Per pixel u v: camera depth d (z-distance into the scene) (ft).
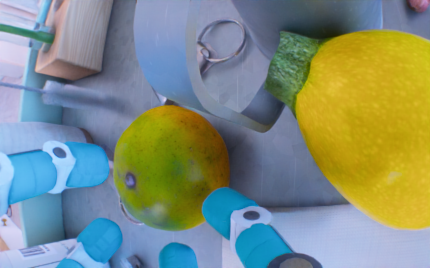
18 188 0.206
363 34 0.237
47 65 0.698
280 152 0.515
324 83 0.253
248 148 0.551
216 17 0.613
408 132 0.182
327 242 0.418
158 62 0.165
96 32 0.789
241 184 0.552
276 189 0.513
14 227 2.426
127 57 0.766
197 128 0.446
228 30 0.594
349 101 0.225
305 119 0.294
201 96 0.177
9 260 0.471
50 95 0.617
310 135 0.292
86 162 0.317
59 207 0.910
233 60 0.582
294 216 0.457
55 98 0.630
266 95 0.384
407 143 0.183
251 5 0.300
